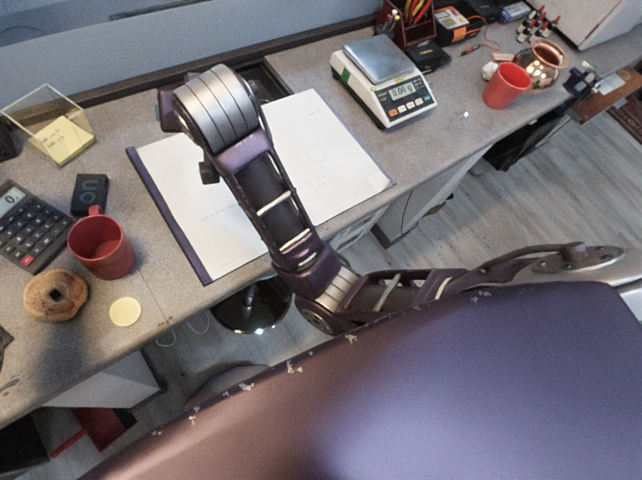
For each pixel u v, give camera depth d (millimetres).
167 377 1466
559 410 126
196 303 643
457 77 1092
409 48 1068
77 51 681
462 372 125
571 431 124
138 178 722
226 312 1617
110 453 1316
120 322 600
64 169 697
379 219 1882
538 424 122
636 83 1573
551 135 2430
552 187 2449
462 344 129
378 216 1748
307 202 775
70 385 561
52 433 1303
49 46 643
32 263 600
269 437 104
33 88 687
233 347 1572
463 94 1062
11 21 826
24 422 1243
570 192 2468
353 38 1065
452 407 119
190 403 1217
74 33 651
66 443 1254
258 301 1668
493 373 127
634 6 1205
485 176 2353
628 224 2460
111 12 905
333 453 105
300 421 107
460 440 115
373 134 912
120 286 627
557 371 133
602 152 2748
